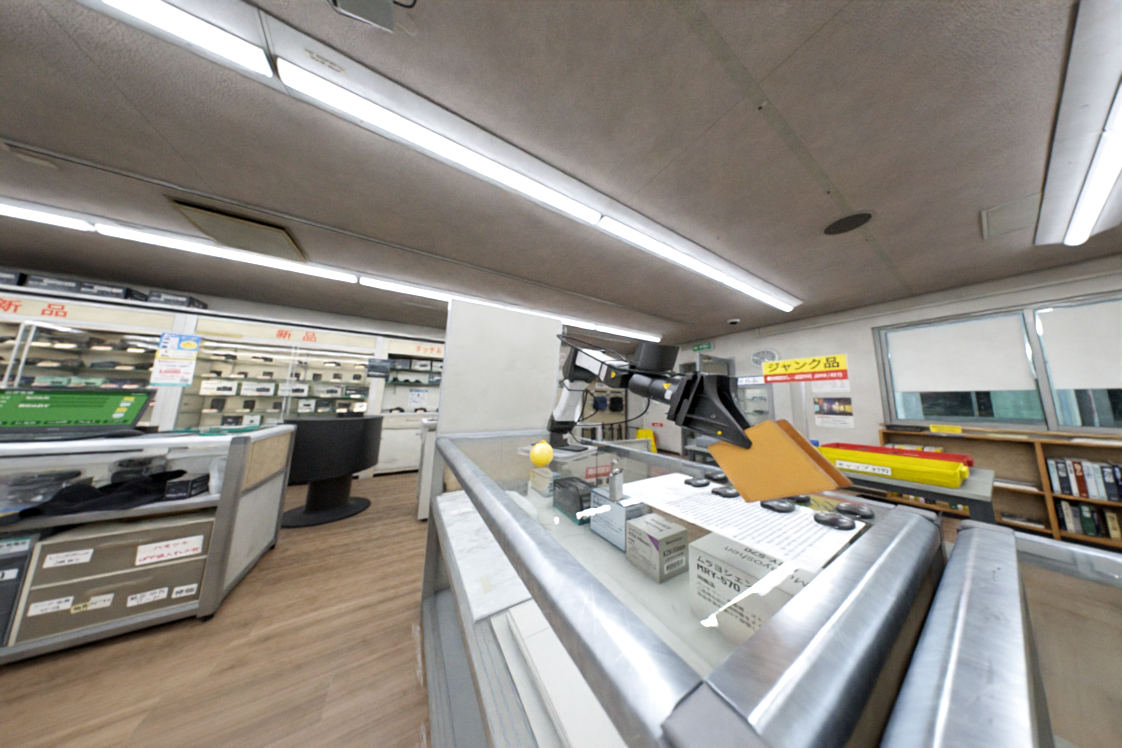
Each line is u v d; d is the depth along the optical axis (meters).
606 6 0.689
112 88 0.890
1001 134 0.995
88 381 2.095
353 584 1.206
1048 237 1.561
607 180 1.228
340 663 0.846
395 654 0.878
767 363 1.871
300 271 2.157
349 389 2.934
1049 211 1.363
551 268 2.046
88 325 2.042
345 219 1.523
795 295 2.479
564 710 0.321
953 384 2.273
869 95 0.877
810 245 1.703
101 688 0.763
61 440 0.905
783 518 0.379
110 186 1.308
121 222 1.567
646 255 1.846
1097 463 1.684
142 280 2.370
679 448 4.355
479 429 1.255
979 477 1.186
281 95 0.903
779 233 1.588
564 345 4.825
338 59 0.797
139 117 0.981
